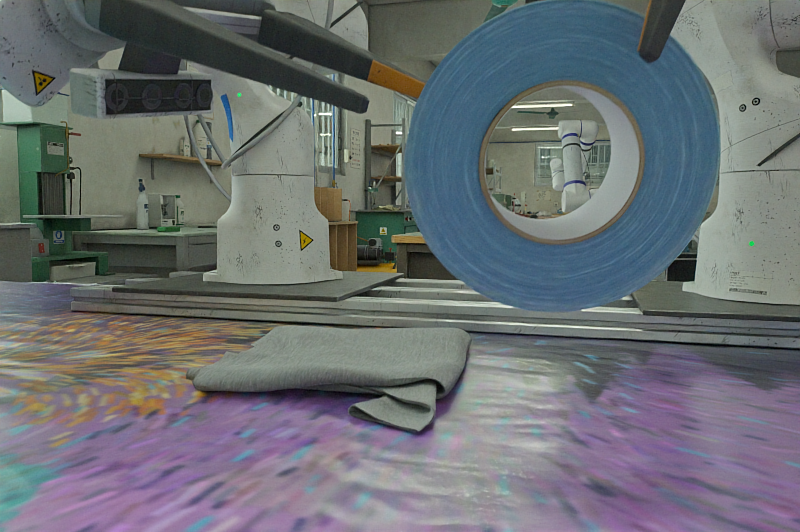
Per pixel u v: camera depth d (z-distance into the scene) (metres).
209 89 0.438
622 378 0.540
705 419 0.435
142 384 0.513
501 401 0.473
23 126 2.747
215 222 4.266
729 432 0.410
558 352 0.637
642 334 0.692
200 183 4.359
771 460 0.364
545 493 0.320
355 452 0.373
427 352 0.585
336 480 0.334
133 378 0.531
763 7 0.712
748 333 0.671
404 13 7.332
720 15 0.737
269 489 0.323
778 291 0.707
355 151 7.148
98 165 3.458
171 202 3.819
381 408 0.436
